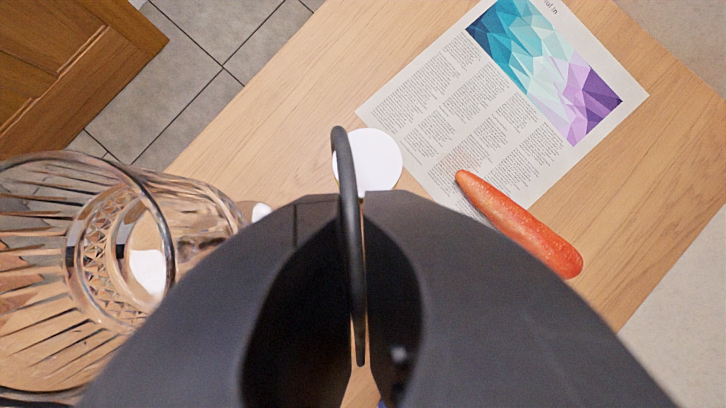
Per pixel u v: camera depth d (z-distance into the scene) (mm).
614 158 315
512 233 279
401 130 310
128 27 1054
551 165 312
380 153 146
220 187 304
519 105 314
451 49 315
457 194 309
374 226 65
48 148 1136
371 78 313
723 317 246
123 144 1198
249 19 1232
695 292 277
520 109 314
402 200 81
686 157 317
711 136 318
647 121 317
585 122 315
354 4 316
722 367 224
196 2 1230
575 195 312
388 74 314
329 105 311
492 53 316
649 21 315
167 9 1226
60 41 938
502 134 313
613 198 313
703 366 233
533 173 311
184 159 305
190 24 1226
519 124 313
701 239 309
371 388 299
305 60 312
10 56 861
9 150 1034
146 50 1165
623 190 314
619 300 308
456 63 315
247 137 307
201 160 305
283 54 312
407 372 62
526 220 273
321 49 313
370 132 147
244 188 305
